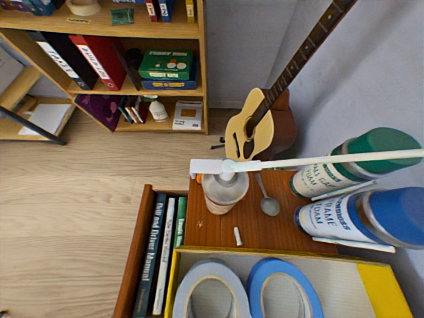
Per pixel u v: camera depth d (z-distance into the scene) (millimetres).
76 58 790
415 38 322
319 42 380
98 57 723
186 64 823
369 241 214
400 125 334
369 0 416
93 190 1050
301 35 705
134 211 988
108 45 790
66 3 645
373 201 197
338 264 326
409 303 325
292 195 392
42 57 774
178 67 812
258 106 634
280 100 539
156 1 633
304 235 352
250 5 767
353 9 457
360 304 301
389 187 350
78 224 957
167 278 393
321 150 553
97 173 1105
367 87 401
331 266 324
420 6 319
